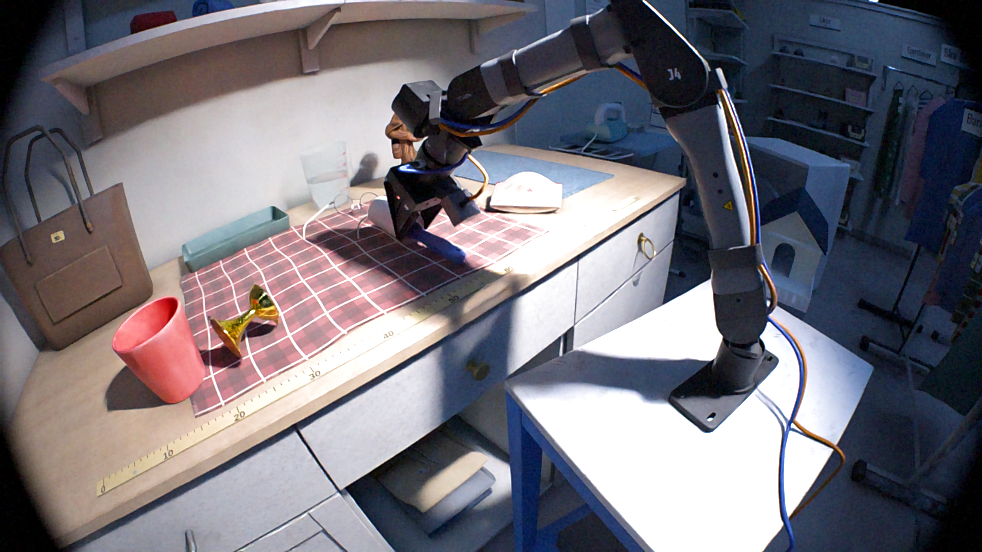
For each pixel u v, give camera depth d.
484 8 0.880
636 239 0.809
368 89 0.956
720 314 0.373
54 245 0.346
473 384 0.552
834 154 2.400
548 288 0.610
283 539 0.370
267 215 0.825
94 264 0.418
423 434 0.508
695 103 0.297
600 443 0.377
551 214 0.729
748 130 2.984
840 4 1.741
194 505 0.270
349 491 1.012
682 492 0.306
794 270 1.191
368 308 0.485
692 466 0.331
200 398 0.332
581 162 1.073
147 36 0.357
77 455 0.221
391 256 0.613
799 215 1.108
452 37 1.074
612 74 1.757
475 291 0.510
